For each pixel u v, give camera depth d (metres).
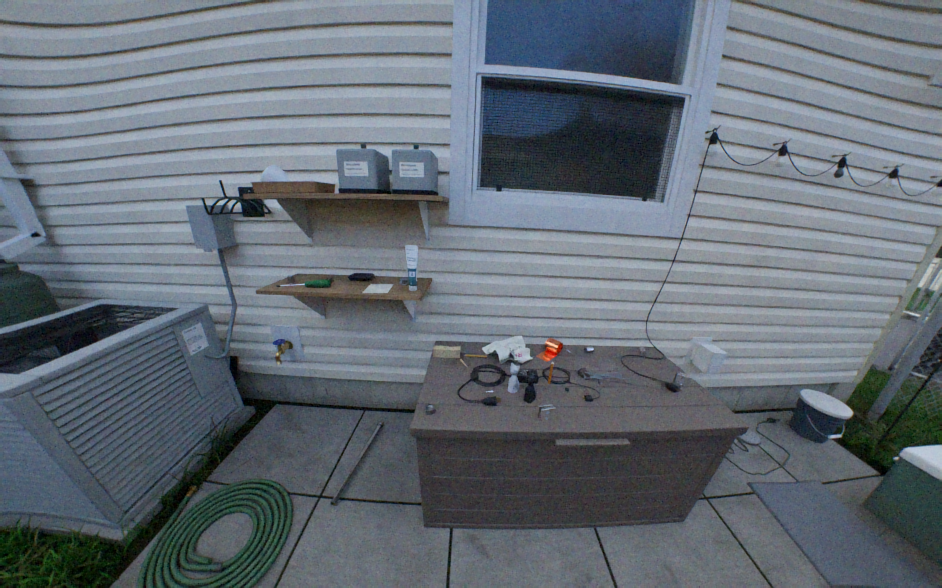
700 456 0.850
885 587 0.716
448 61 0.958
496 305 1.316
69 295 1.266
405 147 1.069
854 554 0.809
